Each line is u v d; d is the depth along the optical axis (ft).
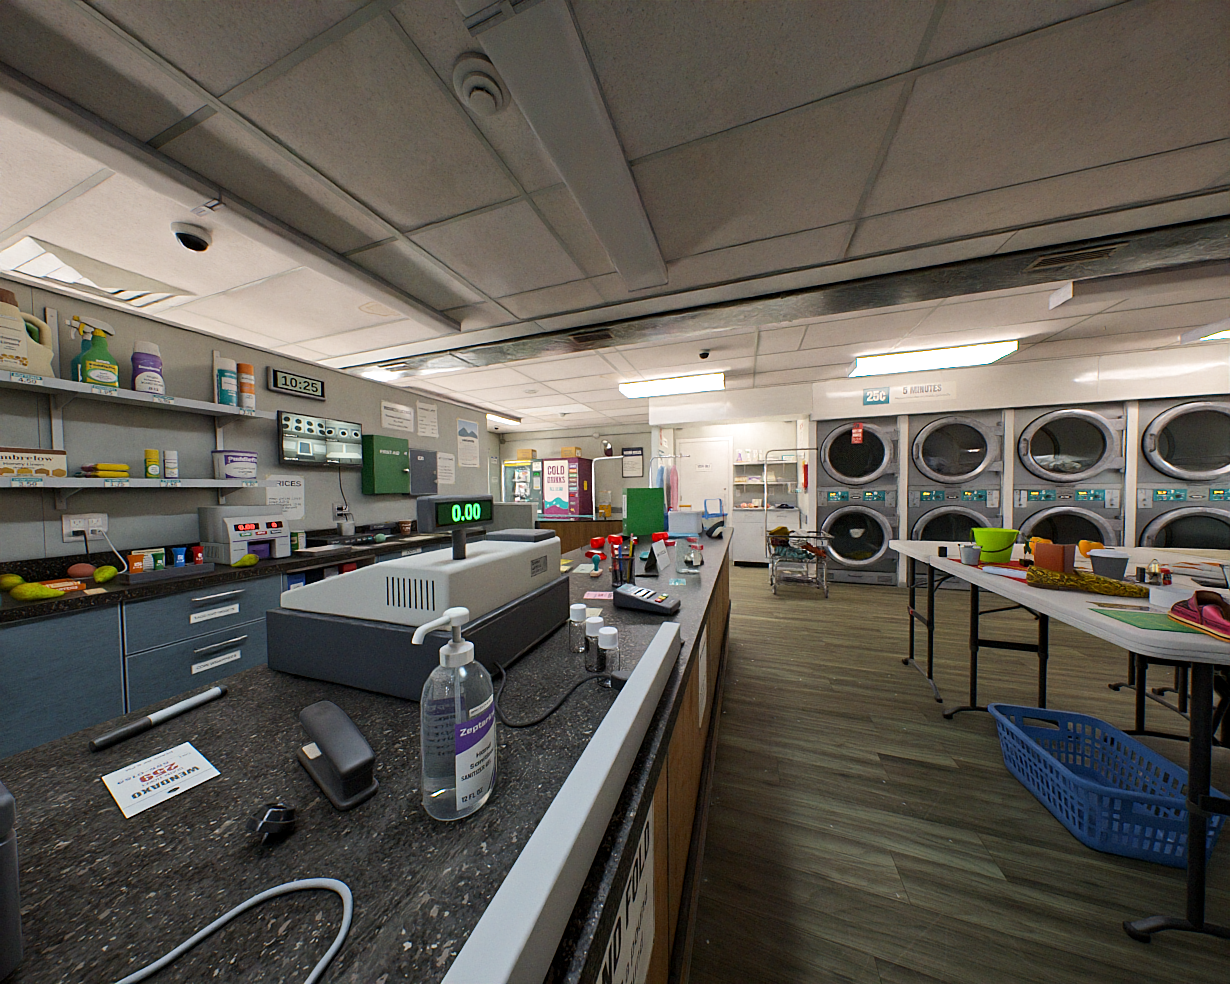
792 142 4.027
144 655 4.609
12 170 4.259
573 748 1.525
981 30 3.053
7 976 0.824
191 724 1.713
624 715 1.458
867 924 3.508
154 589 4.621
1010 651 9.170
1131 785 4.709
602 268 6.297
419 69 3.289
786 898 3.737
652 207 4.934
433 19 2.941
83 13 2.870
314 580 6.833
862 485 15.415
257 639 5.672
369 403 9.172
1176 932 3.417
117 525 5.499
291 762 1.465
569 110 3.385
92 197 4.664
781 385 15.821
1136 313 9.465
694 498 21.618
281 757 1.493
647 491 8.420
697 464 21.498
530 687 1.998
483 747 1.233
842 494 15.625
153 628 4.679
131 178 4.150
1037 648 6.189
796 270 6.397
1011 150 4.146
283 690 1.997
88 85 3.382
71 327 4.942
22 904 0.968
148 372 5.288
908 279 6.520
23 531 4.785
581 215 5.069
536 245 5.682
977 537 6.254
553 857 0.900
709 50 3.168
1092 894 3.741
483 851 1.095
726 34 3.057
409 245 5.633
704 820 4.170
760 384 15.666
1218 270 7.211
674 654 2.233
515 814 1.219
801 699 7.216
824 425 15.817
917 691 7.447
